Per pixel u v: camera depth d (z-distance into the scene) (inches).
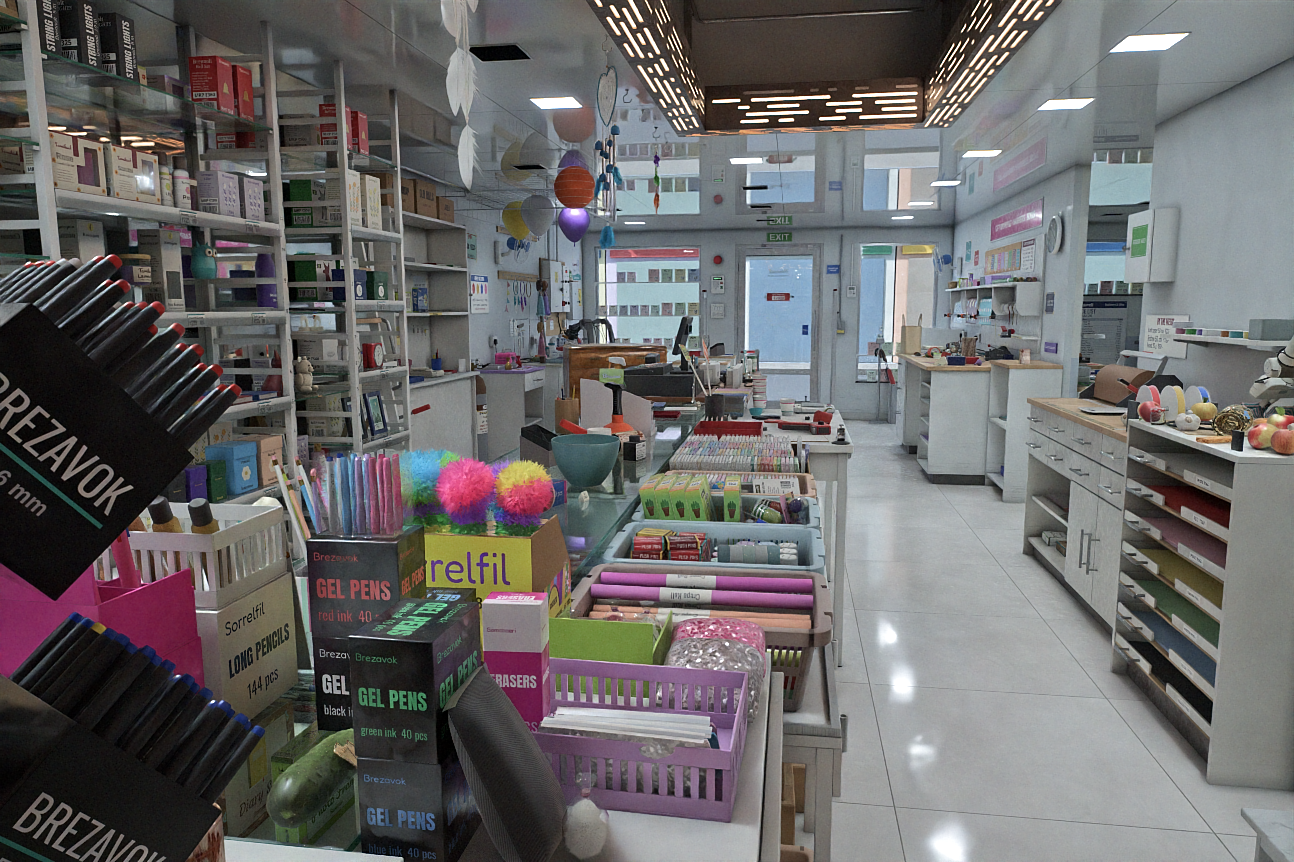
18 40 76.29
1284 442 93.47
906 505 237.13
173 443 19.65
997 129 179.71
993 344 310.77
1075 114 165.88
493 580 45.48
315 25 111.80
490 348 297.81
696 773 33.84
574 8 105.85
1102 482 142.58
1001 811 93.54
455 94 65.07
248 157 112.62
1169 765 102.74
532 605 37.36
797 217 355.98
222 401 20.74
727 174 239.35
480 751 29.93
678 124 172.68
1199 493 117.58
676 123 172.57
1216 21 111.73
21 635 31.41
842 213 341.35
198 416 20.44
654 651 44.84
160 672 20.10
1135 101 155.49
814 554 69.11
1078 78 139.54
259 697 40.62
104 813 19.10
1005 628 146.53
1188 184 160.83
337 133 128.55
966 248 366.33
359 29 113.48
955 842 88.18
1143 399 132.68
